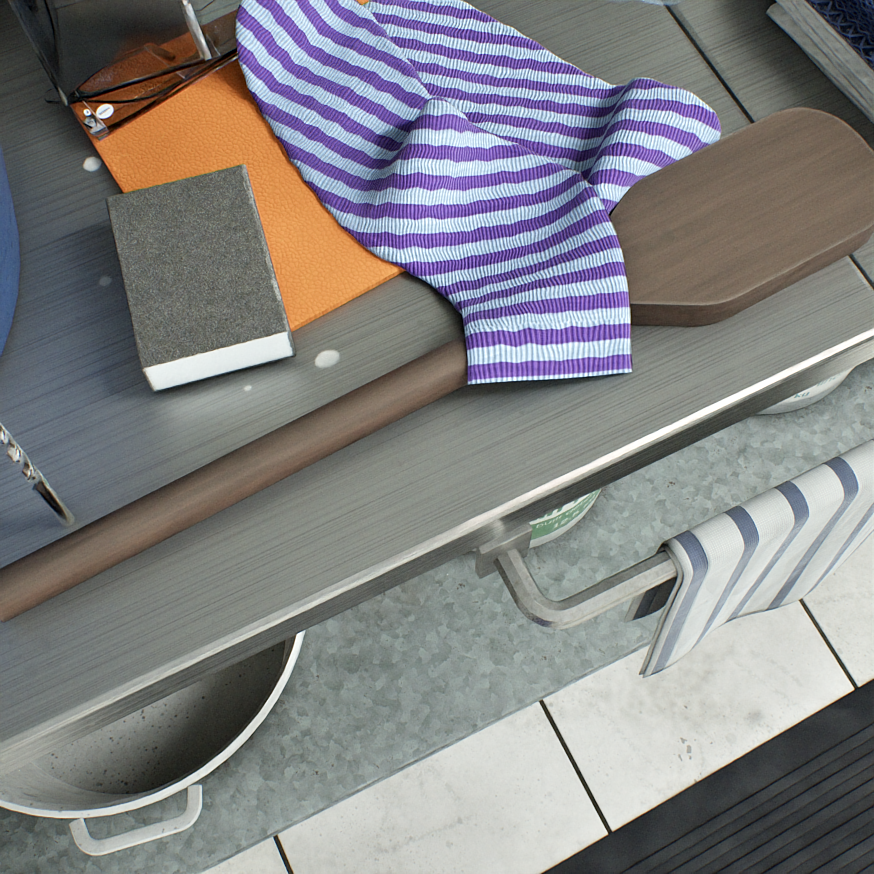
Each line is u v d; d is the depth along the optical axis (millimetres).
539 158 618
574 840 1339
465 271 599
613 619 1243
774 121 616
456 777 1367
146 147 633
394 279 605
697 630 714
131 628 535
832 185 600
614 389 580
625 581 592
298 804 1173
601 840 1337
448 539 553
